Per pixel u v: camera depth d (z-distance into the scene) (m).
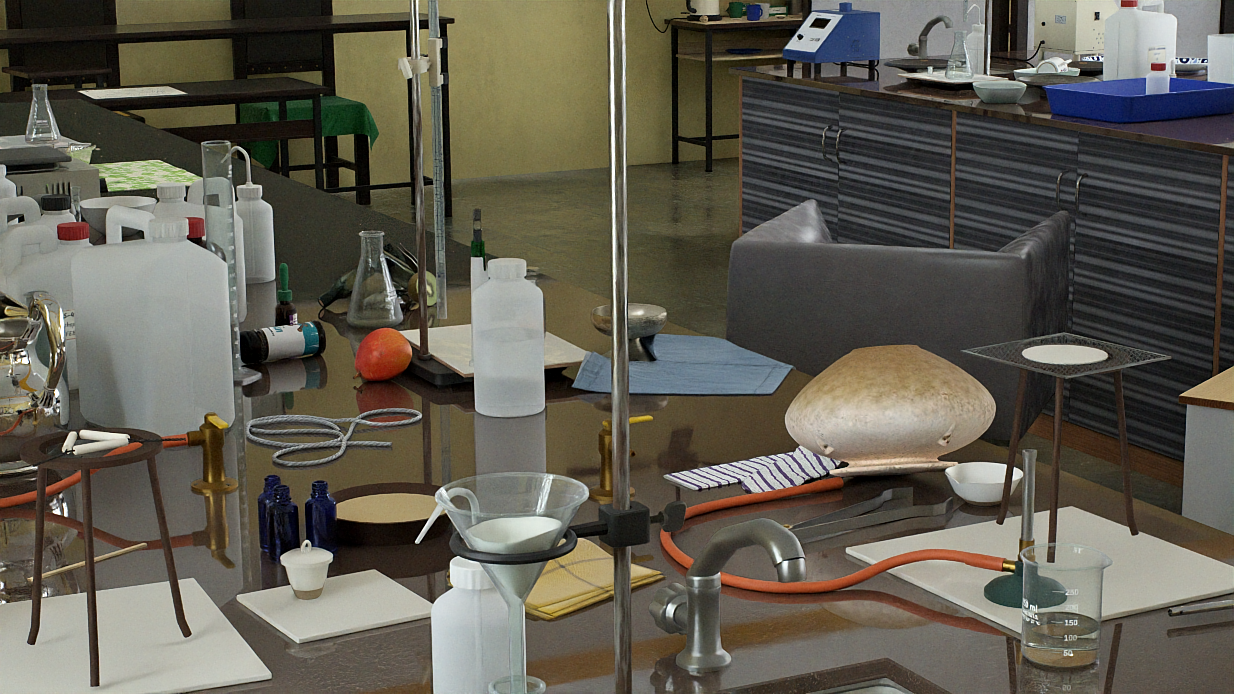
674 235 9.737
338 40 11.080
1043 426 6.317
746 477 2.615
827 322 5.228
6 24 10.229
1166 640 2.077
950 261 5.109
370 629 2.130
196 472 2.681
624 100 1.462
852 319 5.206
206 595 2.215
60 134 5.989
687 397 3.023
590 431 2.851
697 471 2.648
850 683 2.026
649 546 2.376
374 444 2.791
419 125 3.094
